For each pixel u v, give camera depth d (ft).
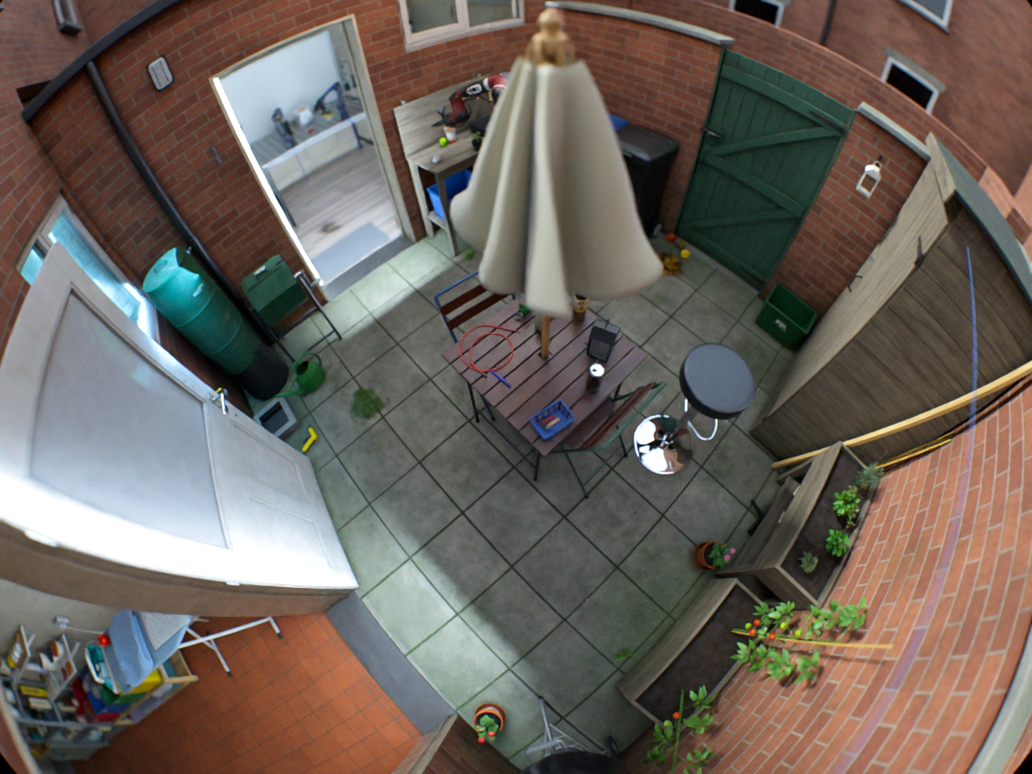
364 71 6.149
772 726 2.616
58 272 1.833
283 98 10.541
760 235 8.126
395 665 5.527
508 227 3.239
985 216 1.817
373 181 12.892
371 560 6.539
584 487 7.118
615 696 5.117
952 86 5.273
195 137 4.582
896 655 1.839
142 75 2.908
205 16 3.009
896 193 4.499
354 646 5.680
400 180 8.901
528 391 5.535
